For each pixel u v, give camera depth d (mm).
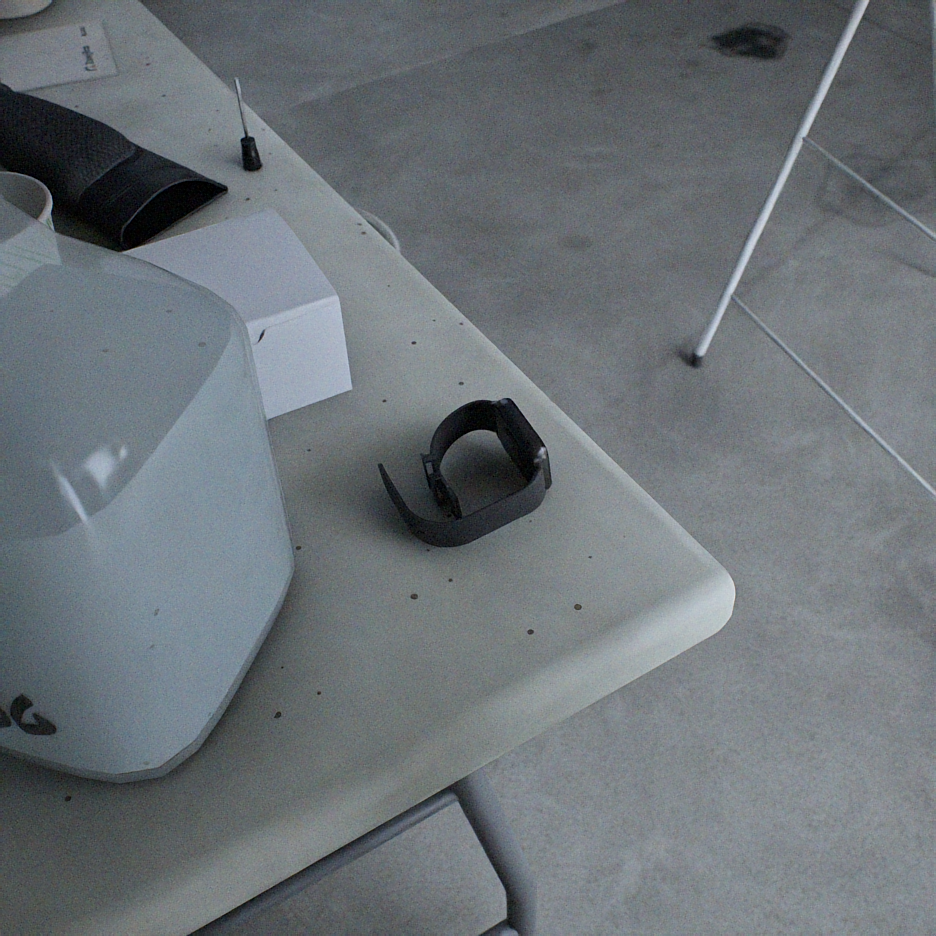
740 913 1190
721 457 1656
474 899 1211
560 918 1194
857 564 1509
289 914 1207
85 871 459
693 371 1791
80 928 445
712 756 1319
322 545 576
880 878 1211
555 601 546
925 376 1762
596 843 1250
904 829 1248
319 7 2778
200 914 466
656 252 2016
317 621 543
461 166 2242
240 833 469
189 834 469
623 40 2595
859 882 1209
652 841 1249
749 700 1370
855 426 1691
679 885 1214
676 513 1584
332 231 772
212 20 2749
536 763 1321
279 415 645
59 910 449
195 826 471
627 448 1676
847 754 1314
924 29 2578
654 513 584
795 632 1436
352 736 498
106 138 791
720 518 1574
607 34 2619
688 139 2281
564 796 1291
